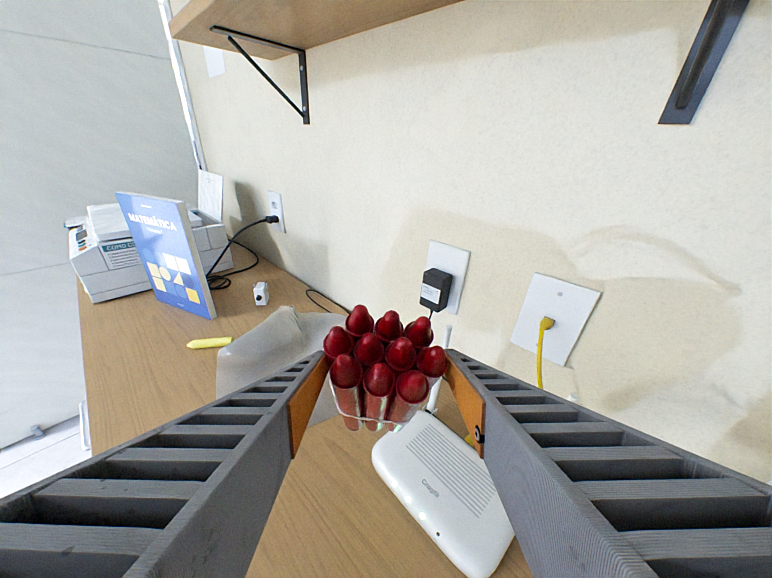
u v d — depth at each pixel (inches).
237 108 31.83
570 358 14.49
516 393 2.96
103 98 37.04
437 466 13.68
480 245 16.08
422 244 19.07
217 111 36.02
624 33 9.60
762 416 10.13
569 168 11.99
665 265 10.79
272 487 2.50
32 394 42.66
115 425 16.01
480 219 15.58
